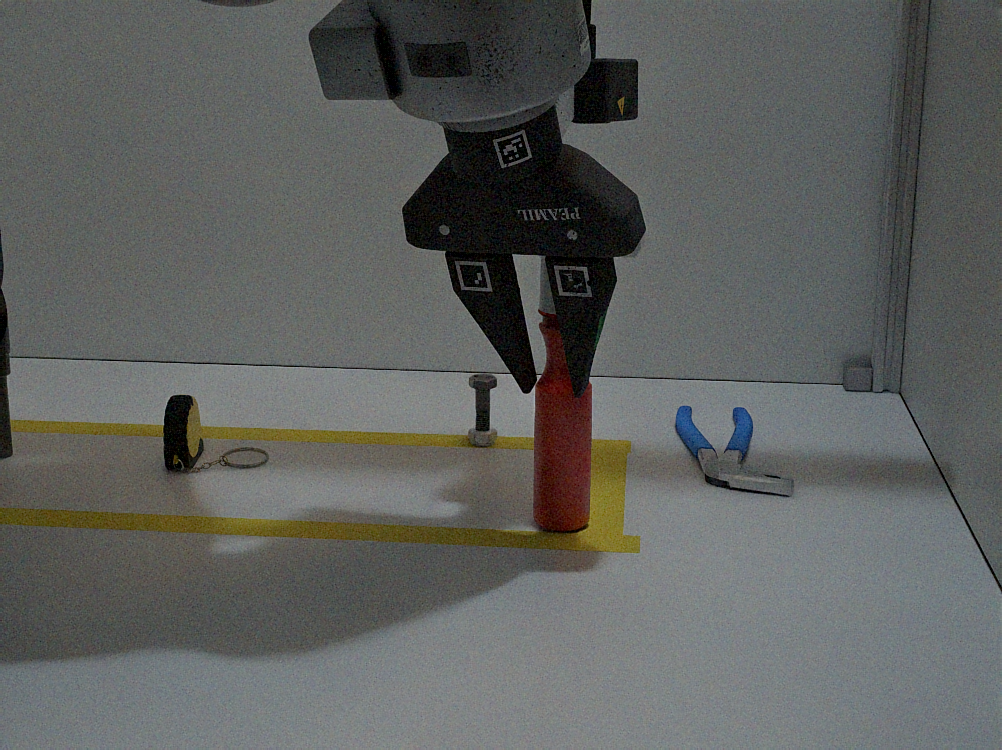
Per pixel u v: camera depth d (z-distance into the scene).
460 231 0.800
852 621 0.771
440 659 0.727
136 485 0.952
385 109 1.155
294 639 0.747
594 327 0.814
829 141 1.130
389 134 1.160
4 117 1.184
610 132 1.144
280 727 0.664
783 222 1.149
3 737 0.654
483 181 0.762
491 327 0.840
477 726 0.666
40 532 0.877
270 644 0.741
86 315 1.220
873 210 1.140
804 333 1.169
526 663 0.724
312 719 0.671
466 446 1.028
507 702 0.687
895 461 1.005
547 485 0.873
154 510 0.911
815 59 1.116
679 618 0.773
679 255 1.163
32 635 0.749
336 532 0.879
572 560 0.843
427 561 0.840
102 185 1.191
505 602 0.790
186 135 1.175
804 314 1.165
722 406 1.119
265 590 0.802
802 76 1.120
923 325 1.066
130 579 0.814
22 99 1.179
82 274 1.211
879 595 0.801
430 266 1.183
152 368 1.206
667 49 1.124
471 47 0.698
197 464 0.990
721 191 1.147
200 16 1.150
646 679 0.709
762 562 0.842
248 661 0.724
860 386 1.156
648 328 1.179
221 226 1.191
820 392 1.155
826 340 1.169
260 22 1.147
